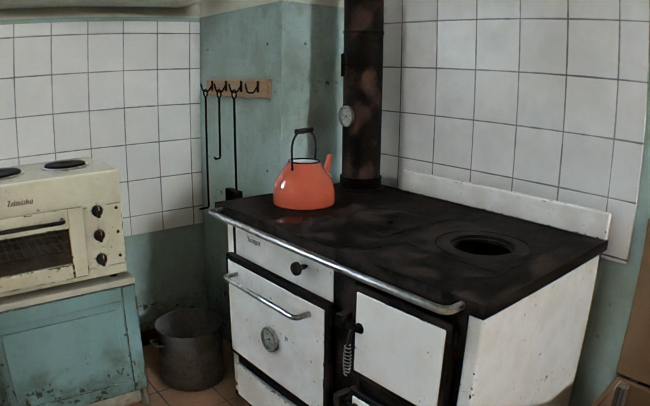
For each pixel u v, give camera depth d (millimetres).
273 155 1885
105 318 1689
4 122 1753
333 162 2004
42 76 1812
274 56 1797
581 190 1307
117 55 1986
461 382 972
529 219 1394
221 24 2045
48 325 1563
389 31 1751
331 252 1178
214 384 2018
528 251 1153
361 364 1161
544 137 1372
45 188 1496
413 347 1028
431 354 992
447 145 1642
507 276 1004
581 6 1212
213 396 1952
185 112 2233
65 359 1616
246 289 1407
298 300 1308
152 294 2307
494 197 1476
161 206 2249
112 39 1958
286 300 1350
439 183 1627
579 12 1220
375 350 1118
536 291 1038
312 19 1812
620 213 1225
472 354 944
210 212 1494
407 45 1701
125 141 2087
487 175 1541
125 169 2111
